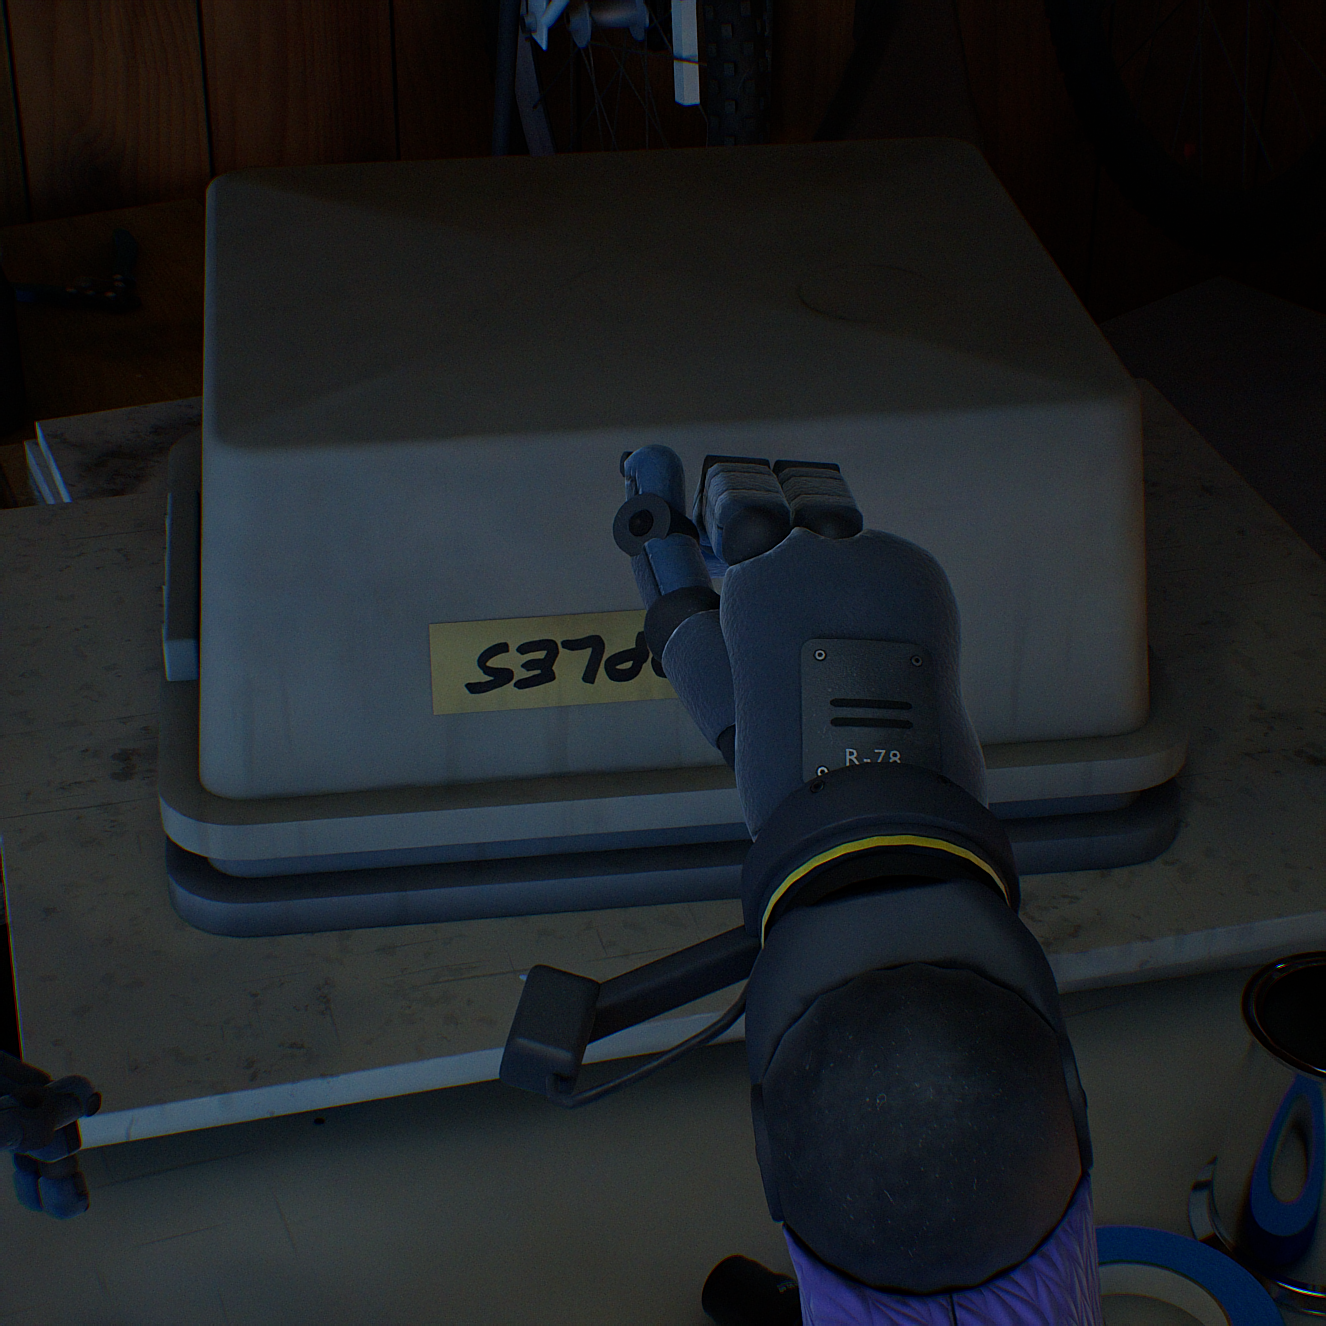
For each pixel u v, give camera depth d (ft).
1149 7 10.321
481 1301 3.934
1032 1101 1.871
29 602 5.300
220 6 8.942
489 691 4.299
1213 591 5.369
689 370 4.333
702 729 2.256
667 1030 4.216
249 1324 3.892
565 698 4.324
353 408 4.207
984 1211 1.857
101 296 8.066
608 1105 4.305
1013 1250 1.891
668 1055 2.044
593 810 4.347
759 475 2.351
